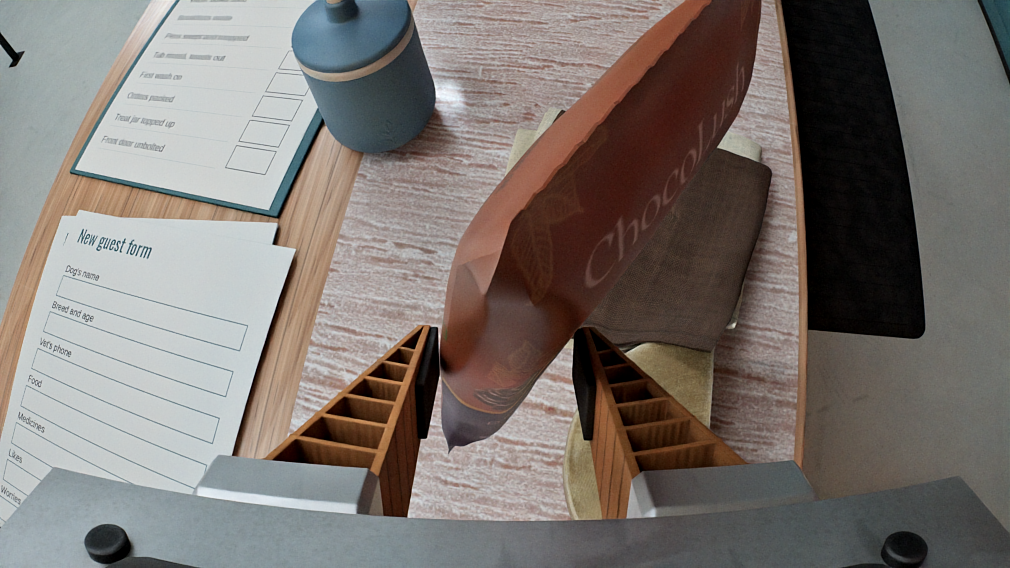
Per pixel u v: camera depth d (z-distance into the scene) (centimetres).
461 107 43.9
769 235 38.3
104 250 41.2
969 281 131.9
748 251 35.4
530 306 8.7
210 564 6.1
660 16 46.5
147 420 35.6
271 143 43.7
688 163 10.1
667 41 9.7
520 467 33.7
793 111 42.2
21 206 164.3
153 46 50.2
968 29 166.7
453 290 11.0
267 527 6.9
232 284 39.1
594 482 30.4
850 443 119.9
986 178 143.3
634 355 33.1
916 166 146.2
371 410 12.4
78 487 7.0
